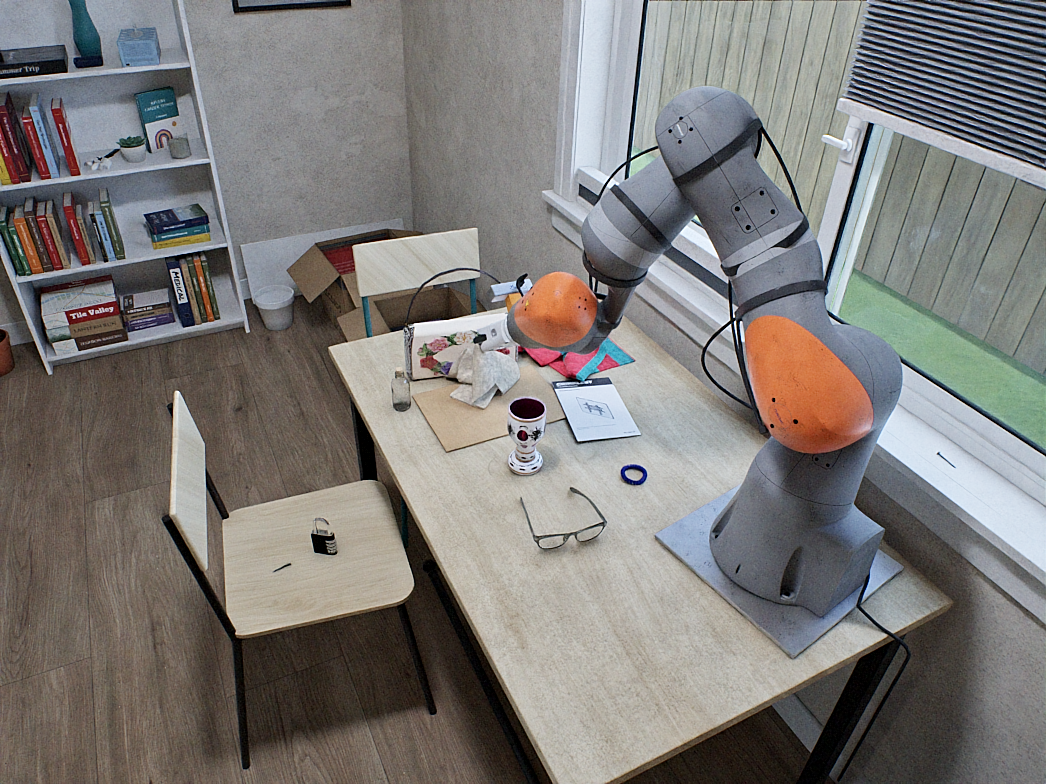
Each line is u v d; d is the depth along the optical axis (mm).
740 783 1734
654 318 1985
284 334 3266
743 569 1241
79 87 2743
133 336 3081
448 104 2914
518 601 1227
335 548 1672
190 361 3078
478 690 1914
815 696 1750
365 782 1713
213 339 3218
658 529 1367
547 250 2452
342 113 3259
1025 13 1017
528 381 1725
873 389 1024
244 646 1996
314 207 3431
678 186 1093
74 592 2118
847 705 1452
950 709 1391
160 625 2040
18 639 1984
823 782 1629
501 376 1676
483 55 2528
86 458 2580
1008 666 1255
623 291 1274
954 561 1308
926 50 1165
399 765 1749
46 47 2595
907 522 1384
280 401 2876
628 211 1169
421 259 2236
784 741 1820
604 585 1259
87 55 2605
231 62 2954
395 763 1752
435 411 1624
